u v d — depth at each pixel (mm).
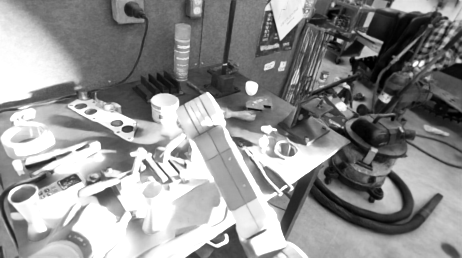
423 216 1780
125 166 746
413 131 1742
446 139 2743
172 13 1156
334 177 1930
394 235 1702
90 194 615
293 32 1795
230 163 422
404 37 2904
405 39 2921
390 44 3088
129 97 1049
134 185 692
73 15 922
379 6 5647
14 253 1326
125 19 985
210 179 752
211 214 665
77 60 1005
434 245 1680
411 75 2858
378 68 3096
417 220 1749
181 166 774
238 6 1374
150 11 1089
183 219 644
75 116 910
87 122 892
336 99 2621
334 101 2588
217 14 1314
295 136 971
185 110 435
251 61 1669
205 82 1236
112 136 852
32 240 555
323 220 1726
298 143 950
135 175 679
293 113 968
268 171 815
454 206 1980
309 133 988
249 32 1524
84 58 1017
